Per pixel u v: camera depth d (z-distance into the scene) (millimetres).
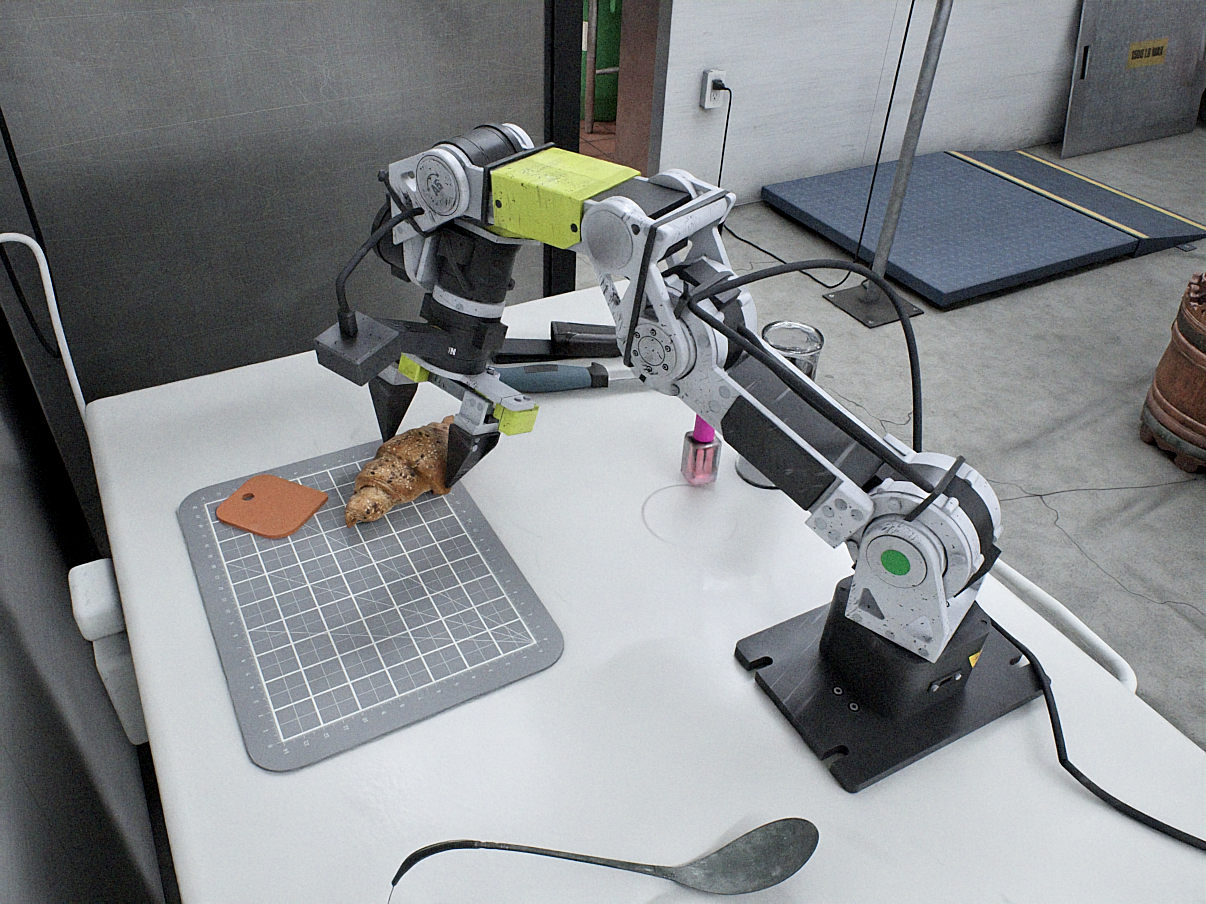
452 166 633
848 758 585
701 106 3145
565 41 1289
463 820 553
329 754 582
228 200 1185
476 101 1271
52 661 1063
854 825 559
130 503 765
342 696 617
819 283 2987
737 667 651
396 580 702
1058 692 644
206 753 583
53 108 1038
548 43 1288
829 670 640
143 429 845
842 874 535
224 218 1195
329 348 627
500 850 539
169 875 1390
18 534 1092
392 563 716
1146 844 556
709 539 755
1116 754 605
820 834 554
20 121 1029
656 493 798
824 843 549
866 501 556
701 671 648
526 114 1318
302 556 719
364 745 591
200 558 714
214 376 917
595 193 595
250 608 675
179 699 614
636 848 543
